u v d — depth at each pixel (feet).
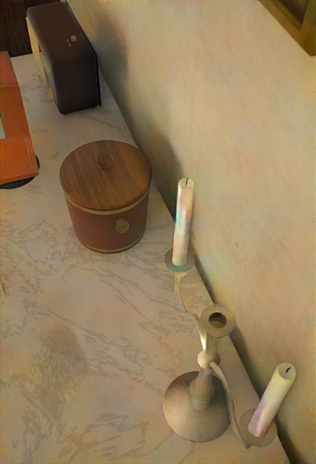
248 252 2.709
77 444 2.771
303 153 1.945
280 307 2.505
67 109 4.311
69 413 2.870
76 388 2.957
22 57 4.889
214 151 2.796
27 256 3.507
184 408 2.817
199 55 2.651
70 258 3.501
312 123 1.837
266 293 2.623
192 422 2.783
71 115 4.392
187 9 2.644
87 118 4.371
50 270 3.441
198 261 3.619
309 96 1.811
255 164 2.359
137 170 3.229
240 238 2.765
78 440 2.783
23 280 3.391
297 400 2.601
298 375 2.511
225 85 2.446
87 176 3.176
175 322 3.217
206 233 3.290
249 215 2.573
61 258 3.500
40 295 3.324
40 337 3.146
